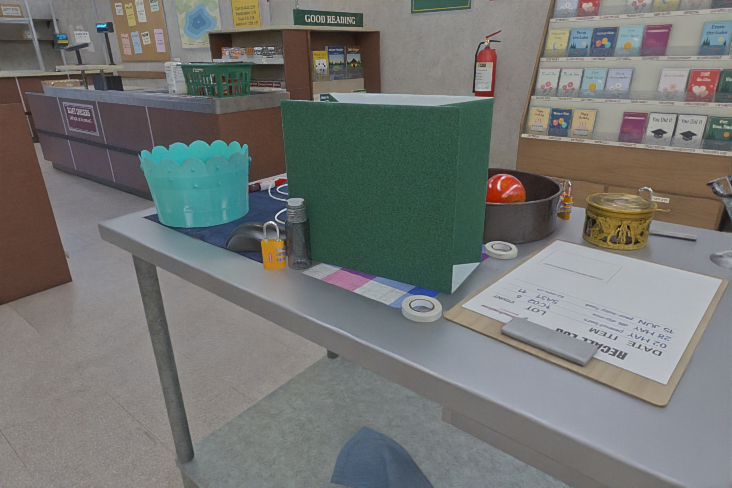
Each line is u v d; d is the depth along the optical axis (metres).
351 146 0.599
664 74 2.716
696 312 0.544
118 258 2.910
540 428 0.398
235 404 1.677
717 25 2.580
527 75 3.509
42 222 2.449
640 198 0.749
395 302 0.586
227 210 0.862
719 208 2.624
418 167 0.562
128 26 6.761
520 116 3.633
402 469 1.044
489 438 0.570
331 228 0.665
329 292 0.616
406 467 1.058
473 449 1.129
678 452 0.364
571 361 0.466
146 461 1.452
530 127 3.182
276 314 0.601
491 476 1.057
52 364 1.921
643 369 0.451
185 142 3.323
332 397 1.308
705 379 0.441
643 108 2.778
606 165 2.919
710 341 0.497
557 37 3.089
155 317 0.963
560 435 0.388
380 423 1.213
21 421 1.624
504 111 3.700
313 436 1.177
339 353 0.542
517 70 3.543
